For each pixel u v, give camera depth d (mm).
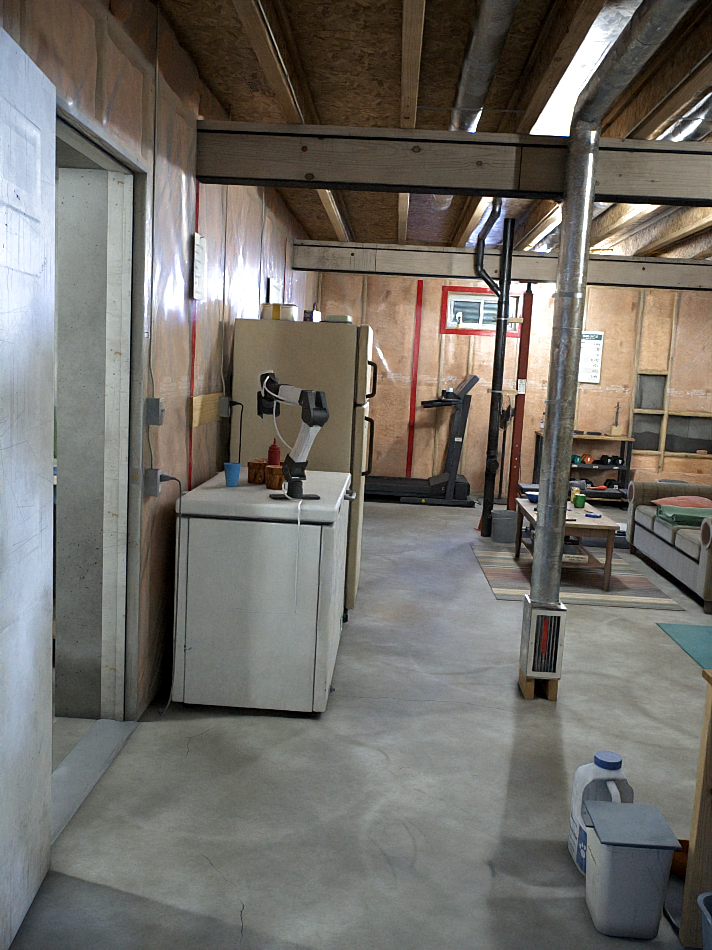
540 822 2761
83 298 3134
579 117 3485
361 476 4599
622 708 3751
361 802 2826
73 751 3068
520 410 7387
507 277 7105
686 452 9796
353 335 4466
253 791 2859
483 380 9676
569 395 3674
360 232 8240
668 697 3910
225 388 4797
